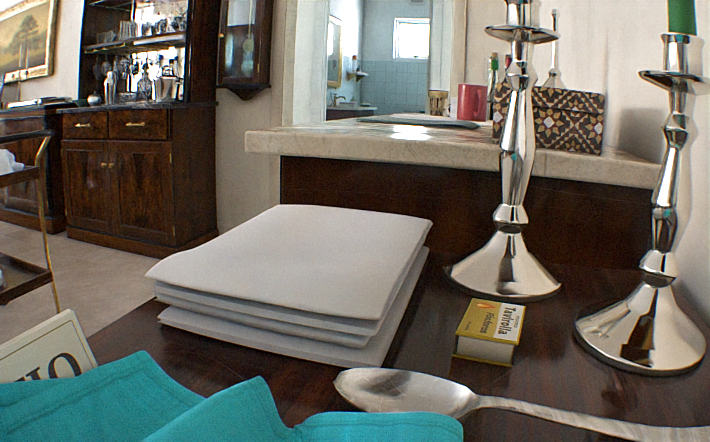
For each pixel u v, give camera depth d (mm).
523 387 217
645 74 222
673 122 221
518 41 321
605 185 455
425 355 252
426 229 387
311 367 236
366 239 345
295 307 235
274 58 2593
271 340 246
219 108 2771
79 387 163
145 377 197
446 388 203
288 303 236
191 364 227
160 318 263
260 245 321
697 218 348
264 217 398
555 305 317
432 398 202
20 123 2763
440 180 505
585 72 887
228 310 257
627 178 429
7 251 2393
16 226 2934
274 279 253
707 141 331
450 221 512
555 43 711
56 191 2828
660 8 428
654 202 238
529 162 337
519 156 334
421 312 307
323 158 536
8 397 128
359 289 248
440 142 478
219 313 257
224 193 2888
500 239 355
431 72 3526
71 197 2708
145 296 2046
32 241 2639
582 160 439
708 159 329
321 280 252
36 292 1905
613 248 466
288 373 229
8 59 3283
